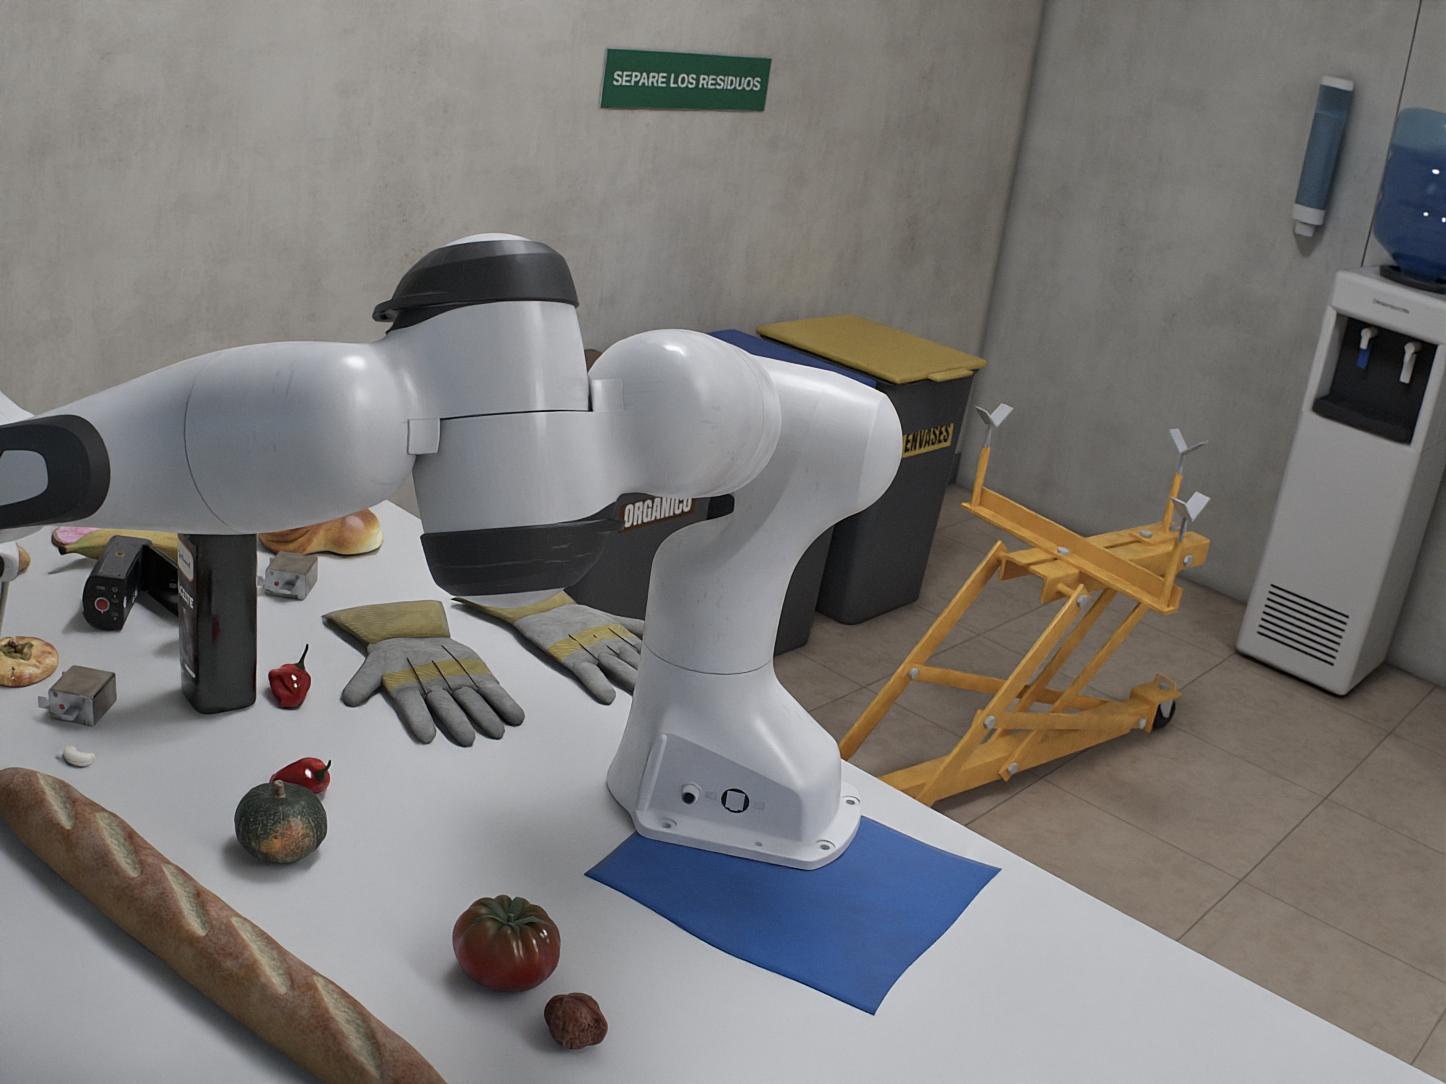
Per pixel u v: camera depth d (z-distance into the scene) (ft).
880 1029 3.347
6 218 6.653
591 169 9.507
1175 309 12.618
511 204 9.108
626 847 3.891
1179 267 12.511
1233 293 12.221
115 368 7.423
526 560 2.711
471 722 4.378
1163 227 12.534
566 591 8.729
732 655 3.877
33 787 3.433
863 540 10.835
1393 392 10.649
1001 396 14.006
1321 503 10.865
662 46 9.571
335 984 3.018
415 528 5.650
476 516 2.696
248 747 4.049
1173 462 12.924
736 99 10.270
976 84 12.450
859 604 11.075
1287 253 11.818
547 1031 3.180
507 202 9.077
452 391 2.677
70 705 3.976
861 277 12.177
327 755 4.081
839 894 3.831
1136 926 3.862
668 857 3.877
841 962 3.559
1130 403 13.100
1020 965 3.643
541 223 9.354
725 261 10.830
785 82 10.612
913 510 11.132
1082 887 8.258
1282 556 11.165
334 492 2.581
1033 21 12.776
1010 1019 3.437
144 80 6.951
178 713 4.148
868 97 11.401
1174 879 8.446
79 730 3.969
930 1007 3.445
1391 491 10.465
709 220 10.540
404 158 8.366
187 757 3.946
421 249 8.705
